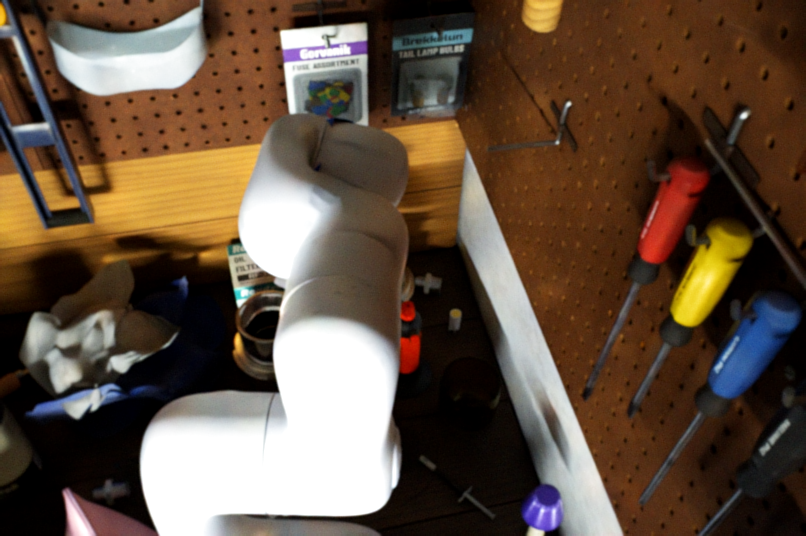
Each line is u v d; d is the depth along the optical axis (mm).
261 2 879
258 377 1065
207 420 515
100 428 1049
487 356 1148
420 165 1125
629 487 681
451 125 1082
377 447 496
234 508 520
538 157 778
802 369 425
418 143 1093
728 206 470
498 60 854
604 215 646
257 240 557
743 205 455
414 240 1246
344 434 479
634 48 554
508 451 1053
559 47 684
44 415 957
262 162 588
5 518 970
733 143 453
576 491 897
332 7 901
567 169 709
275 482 507
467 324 1183
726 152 454
